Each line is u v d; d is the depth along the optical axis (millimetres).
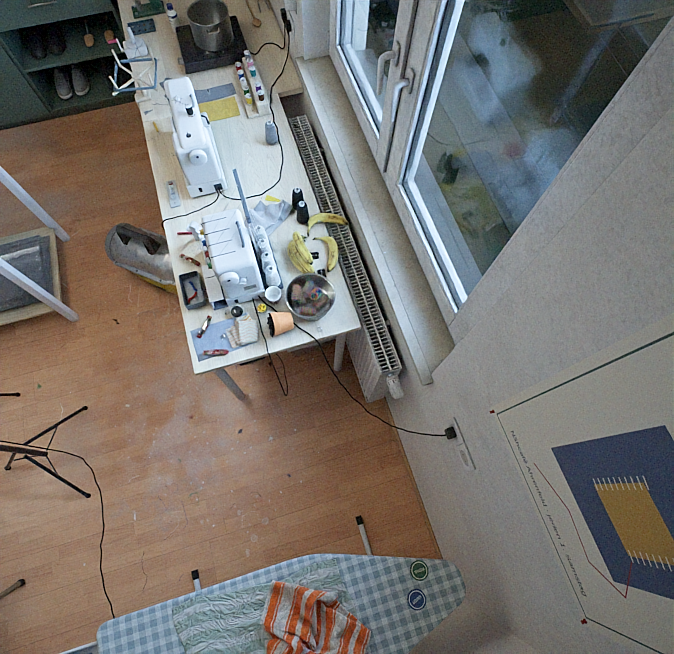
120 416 2345
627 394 623
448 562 1300
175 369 2437
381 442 2300
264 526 2157
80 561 2101
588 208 600
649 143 487
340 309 1749
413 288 1588
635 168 513
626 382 619
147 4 2361
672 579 638
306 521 2165
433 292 1567
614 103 633
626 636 790
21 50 2747
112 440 2301
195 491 2213
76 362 2451
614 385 644
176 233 1872
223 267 1494
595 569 828
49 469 2043
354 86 1746
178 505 2190
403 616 1250
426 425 1708
